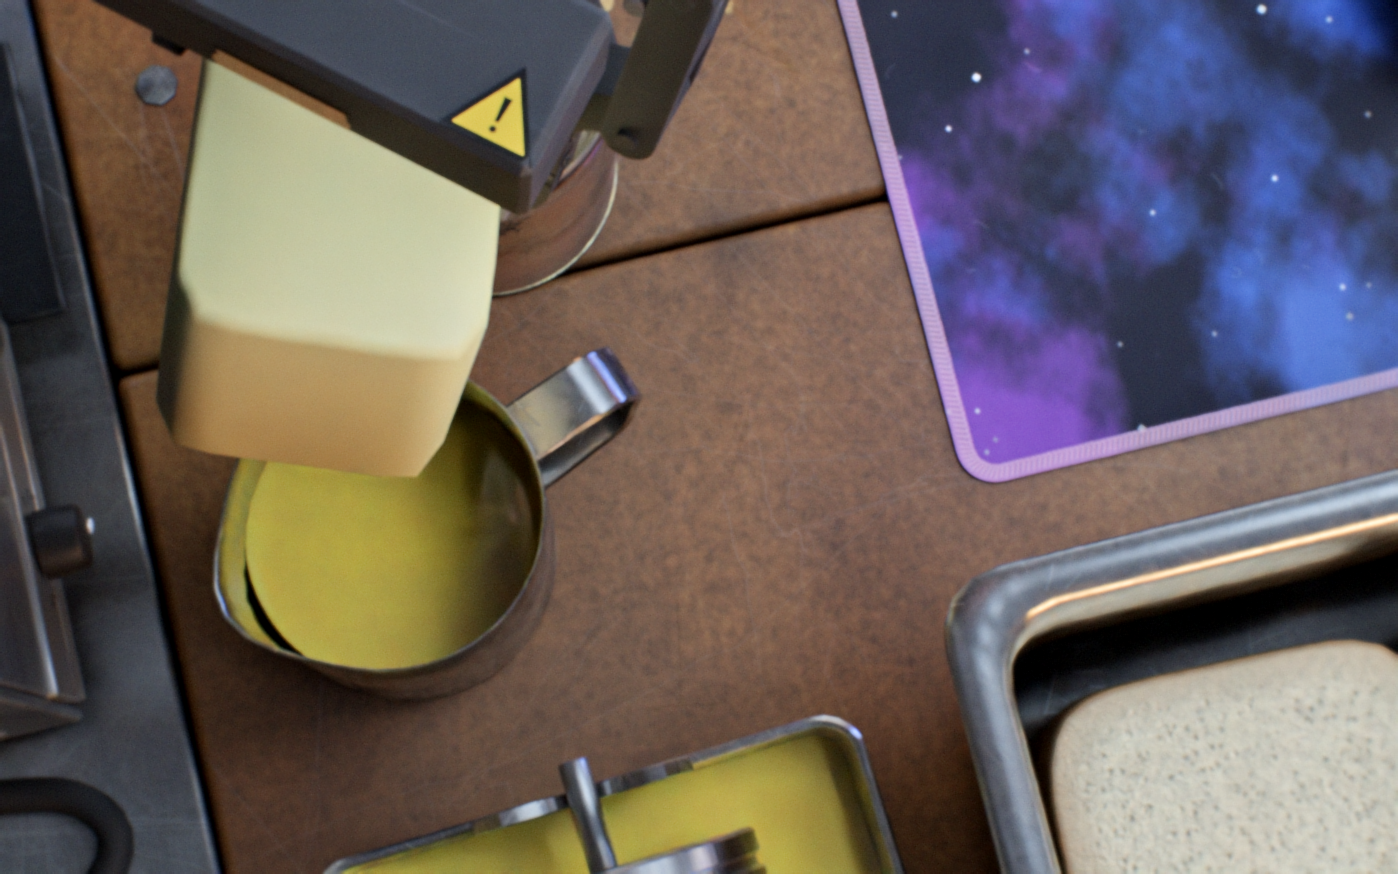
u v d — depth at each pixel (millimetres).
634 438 797
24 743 777
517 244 740
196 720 781
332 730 781
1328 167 816
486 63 430
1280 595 790
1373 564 776
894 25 817
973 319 805
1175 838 741
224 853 776
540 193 602
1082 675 791
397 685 724
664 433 798
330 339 558
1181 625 790
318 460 605
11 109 777
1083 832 741
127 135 804
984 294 806
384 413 584
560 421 701
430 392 576
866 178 811
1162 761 745
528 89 430
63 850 773
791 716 787
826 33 818
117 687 780
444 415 594
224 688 782
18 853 773
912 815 784
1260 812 744
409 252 569
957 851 783
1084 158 814
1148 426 802
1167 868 740
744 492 796
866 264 808
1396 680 752
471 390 705
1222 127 817
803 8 818
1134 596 712
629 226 806
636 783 719
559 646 787
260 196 567
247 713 781
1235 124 817
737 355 802
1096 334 806
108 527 787
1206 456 803
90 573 785
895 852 733
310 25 429
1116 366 805
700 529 794
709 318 803
